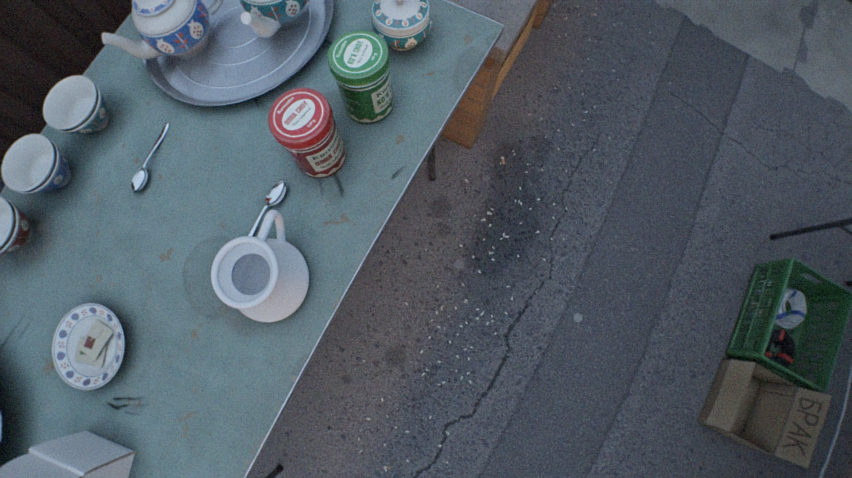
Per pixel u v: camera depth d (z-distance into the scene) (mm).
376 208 574
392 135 594
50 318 546
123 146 595
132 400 526
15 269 559
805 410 1034
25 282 555
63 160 550
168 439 517
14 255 563
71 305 549
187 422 521
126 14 1042
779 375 1162
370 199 576
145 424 520
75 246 566
